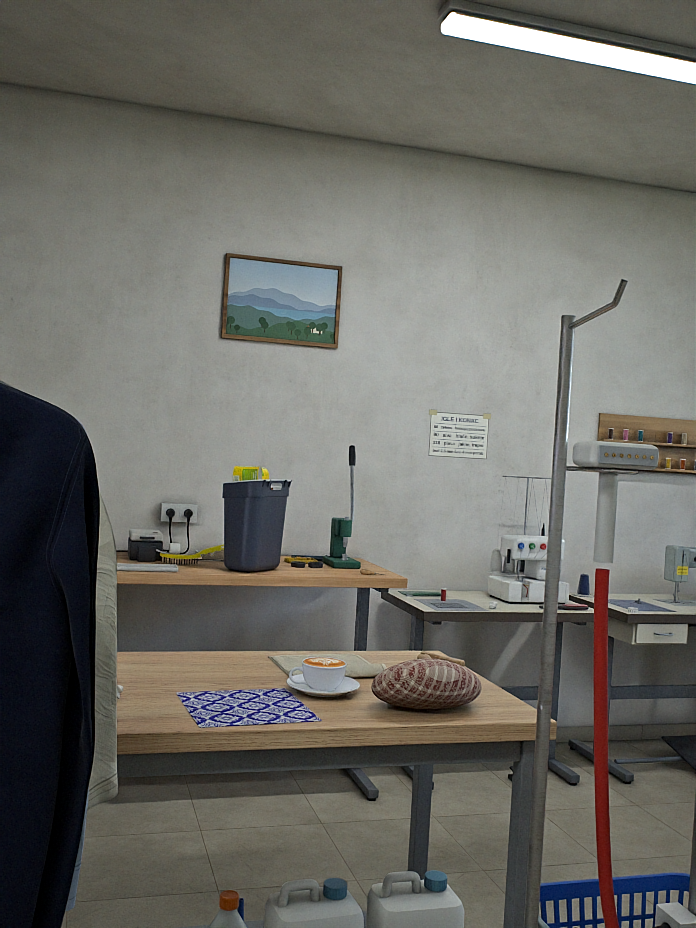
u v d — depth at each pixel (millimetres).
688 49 3068
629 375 4579
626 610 4003
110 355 3881
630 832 3448
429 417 4289
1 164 3741
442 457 4313
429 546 4307
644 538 4629
